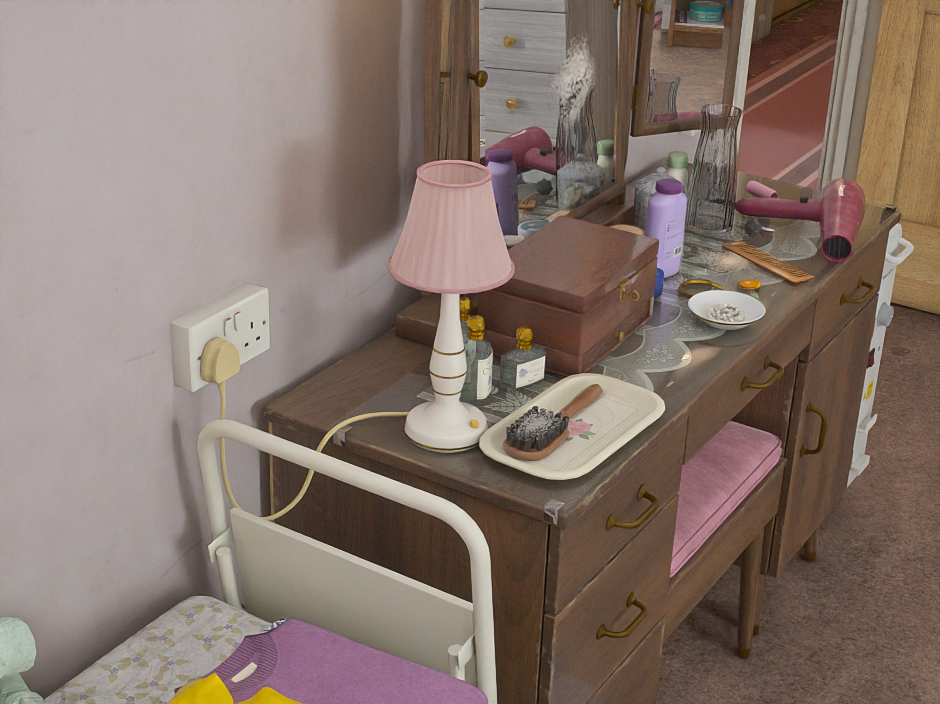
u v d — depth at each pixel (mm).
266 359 2011
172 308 1821
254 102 1848
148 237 1752
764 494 2527
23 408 1654
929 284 4040
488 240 1785
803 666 2730
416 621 1814
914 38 3827
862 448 3133
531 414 1924
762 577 2751
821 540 3093
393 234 2193
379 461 1916
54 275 1640
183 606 1901
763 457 2496
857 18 3920
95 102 1624
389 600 1823
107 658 1807
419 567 1962
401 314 2174
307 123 1950
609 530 1939
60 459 1726
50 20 1540
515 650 1924
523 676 1933
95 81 1616
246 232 1903
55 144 1591
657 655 2242
